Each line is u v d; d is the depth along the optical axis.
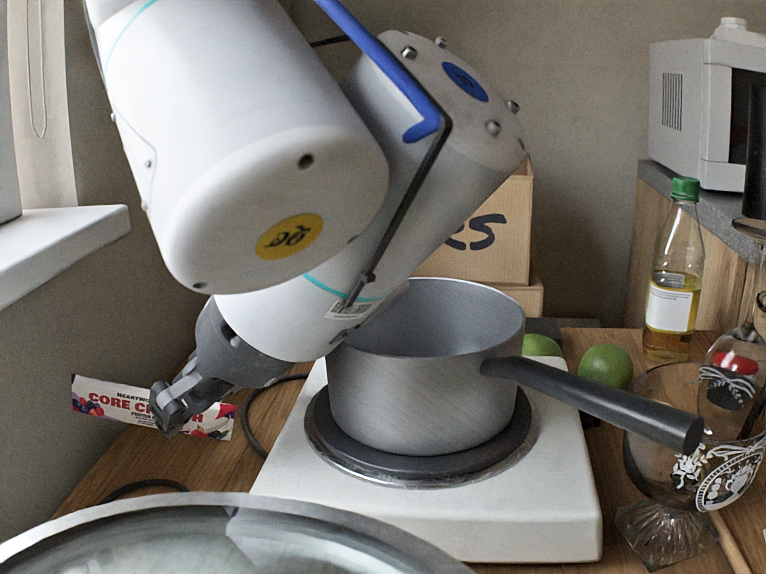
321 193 0.228
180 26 0.229
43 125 0.561
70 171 0.575
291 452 0.466
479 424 0.435
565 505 0.389
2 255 0.425
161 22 0.233
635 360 0.713
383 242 0.291
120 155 0.666
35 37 0.526
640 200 1.237
